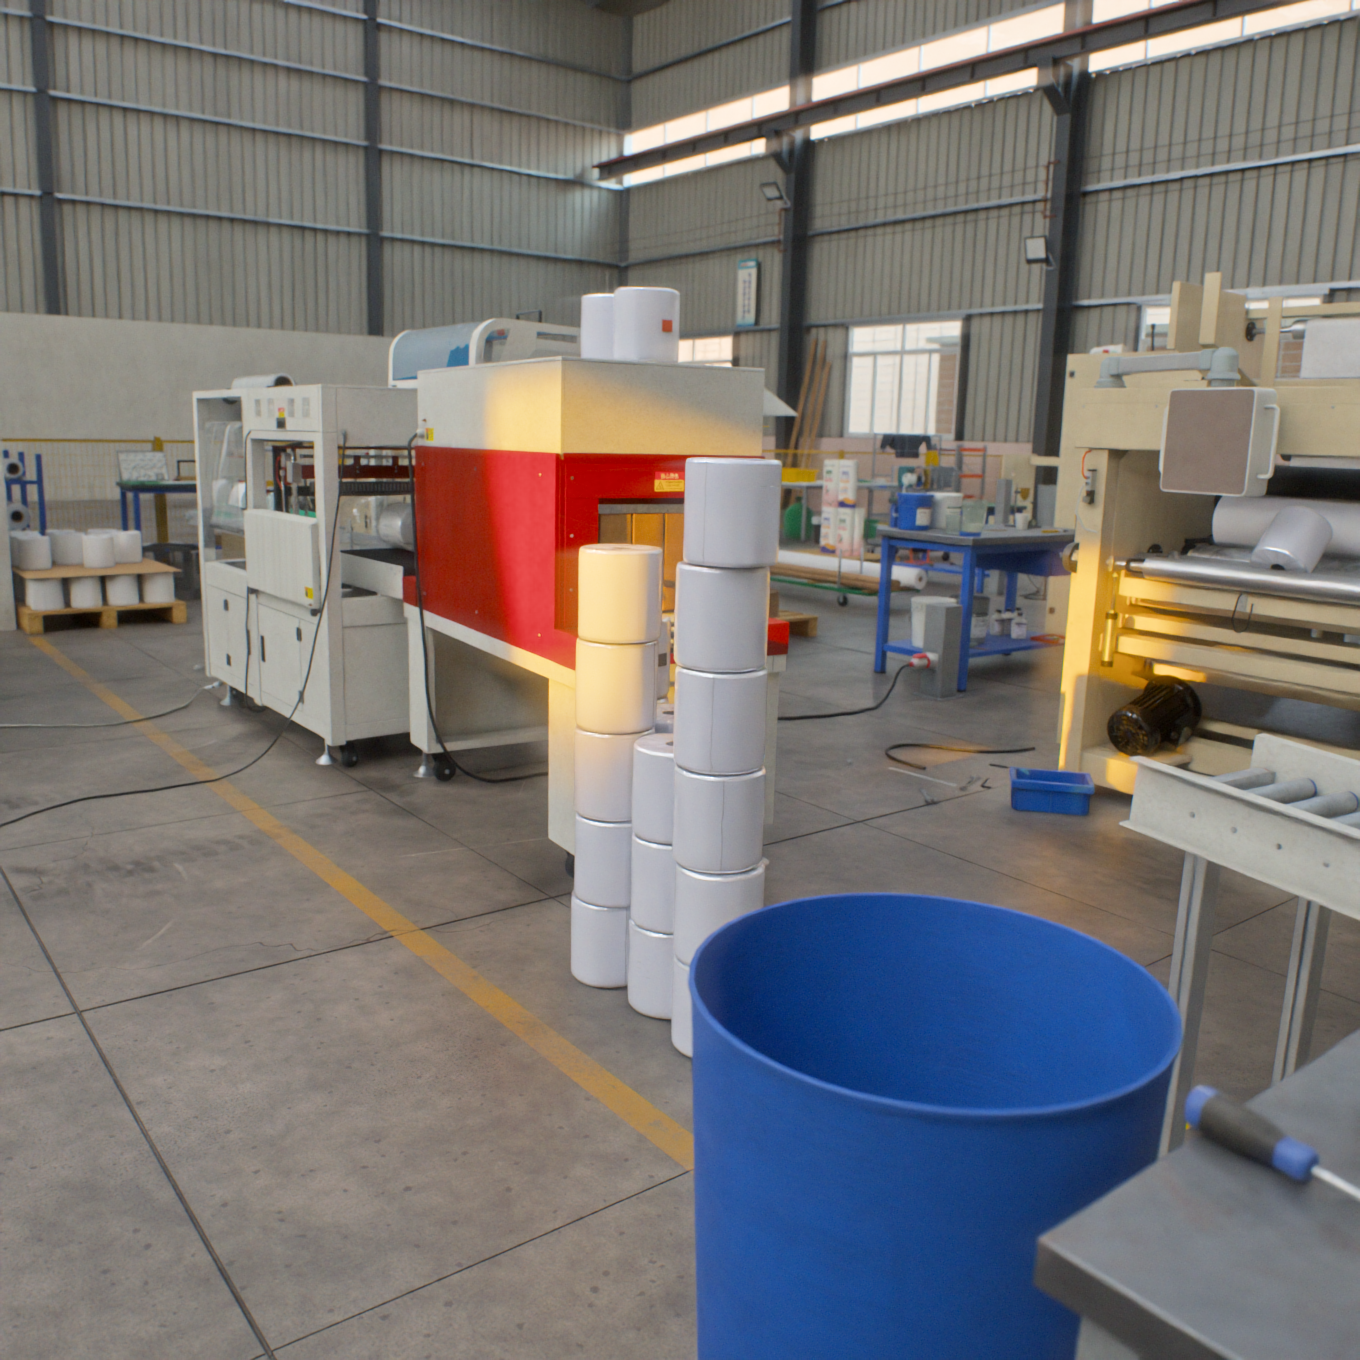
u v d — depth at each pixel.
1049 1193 1.040
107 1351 1.717
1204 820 1.851
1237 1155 0.917
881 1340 1.079
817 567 10.515
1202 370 4.334
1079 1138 1.034
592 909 2.897
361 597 4.699
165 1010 2.752
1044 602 10.462
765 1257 1.133
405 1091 2.447
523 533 3.579
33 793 4.334
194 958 3.029
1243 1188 0.875
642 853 2.723
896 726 5.732
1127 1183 0.879
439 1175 2.170
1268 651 4.995
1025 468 15.358
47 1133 2.252
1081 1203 1.058
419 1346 1.754
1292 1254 0.801
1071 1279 0.798
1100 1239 0.815
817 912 1.480
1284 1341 0.720
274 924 3.254
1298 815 1.690
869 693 6.469
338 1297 1.850
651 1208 2.094
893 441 17.519
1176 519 4.785
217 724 5.422
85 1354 1.709
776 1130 1.091
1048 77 17.079
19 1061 2.505
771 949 1.453
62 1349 1.716
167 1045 2.596
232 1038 2.636
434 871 3.685
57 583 7.677
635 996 2.807
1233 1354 0.709
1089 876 3.785
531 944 3.177
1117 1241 0.814
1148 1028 1.267
